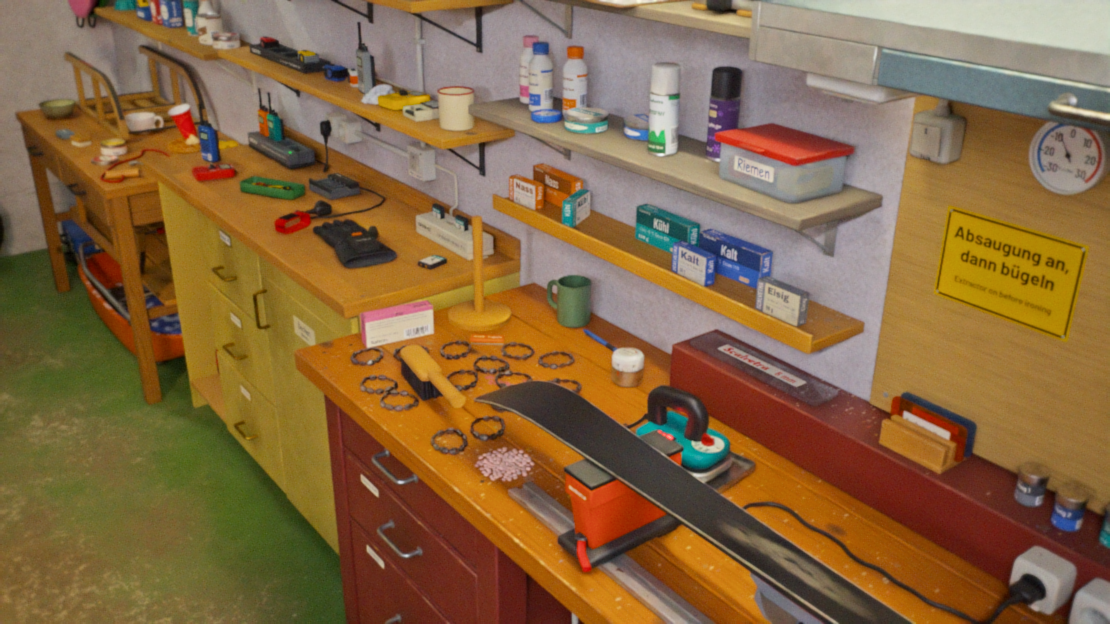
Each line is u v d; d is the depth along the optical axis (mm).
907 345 1631
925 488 1541
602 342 2163
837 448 1663
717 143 1770
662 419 1748
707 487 1410
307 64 2931
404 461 1819
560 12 2158
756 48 1238
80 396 3710
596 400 1952
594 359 2107
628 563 1489
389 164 2949
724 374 1837
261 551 2904
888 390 1683
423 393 1941
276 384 2794
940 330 1575
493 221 2573
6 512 3065
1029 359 1467
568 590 1466
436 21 2558
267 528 3002
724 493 1674
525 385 1714
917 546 1550
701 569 1497
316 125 3288
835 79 1193
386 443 1864
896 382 1666
